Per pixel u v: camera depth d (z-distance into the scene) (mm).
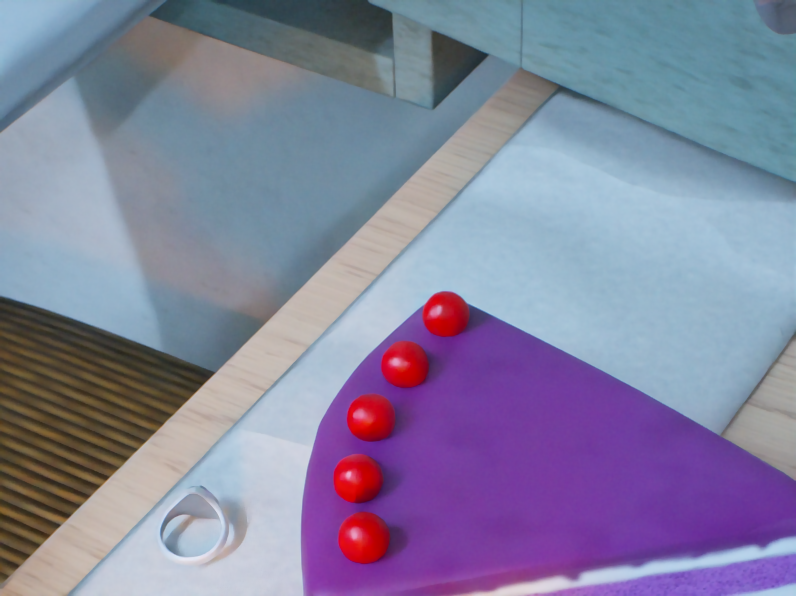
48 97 1178
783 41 627
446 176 692
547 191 683
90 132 1179
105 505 586
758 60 638
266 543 572
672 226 668
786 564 514
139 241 1222
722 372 617
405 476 517
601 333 632
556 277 651
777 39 628
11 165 1238
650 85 672
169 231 1201
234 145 1122
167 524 579
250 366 627
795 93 636
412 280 652
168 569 566
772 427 604
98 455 1035
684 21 647
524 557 498
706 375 617
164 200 1184
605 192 681
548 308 641
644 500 509
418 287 650
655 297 643
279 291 1184
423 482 515
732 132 662
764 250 657
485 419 531
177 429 608
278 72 1067
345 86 1048
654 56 664
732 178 684
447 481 515
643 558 501
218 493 587
